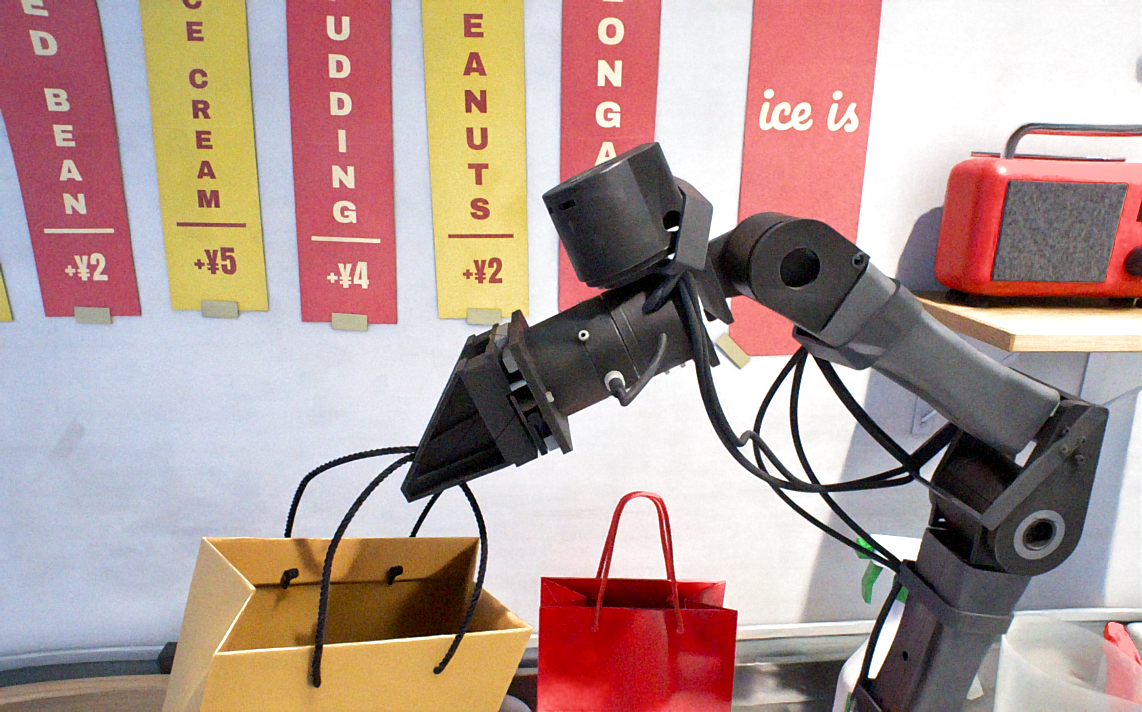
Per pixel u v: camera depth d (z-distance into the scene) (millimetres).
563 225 395
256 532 737
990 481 478
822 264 405
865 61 663
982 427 443
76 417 686
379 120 637
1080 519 458
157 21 597
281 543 468
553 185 668
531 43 632
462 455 425
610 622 630
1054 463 442
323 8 607
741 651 835
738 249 427
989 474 483
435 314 692
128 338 670
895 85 673
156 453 704
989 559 477
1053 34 674
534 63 637
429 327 695
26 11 587
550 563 781
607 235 385
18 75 599
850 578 824
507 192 665
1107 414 438
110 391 682
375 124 637
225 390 693
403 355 700
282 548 470
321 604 382
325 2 606
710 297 422
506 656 474
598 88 647
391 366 702
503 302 693
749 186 685
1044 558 464
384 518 747
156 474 710
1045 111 694
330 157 642
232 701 381
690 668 638
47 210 630
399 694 440
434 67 629
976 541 474
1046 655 856
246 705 387
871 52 661
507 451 403
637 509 773
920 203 708
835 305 412
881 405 766
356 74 624
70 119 611
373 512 744
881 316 412
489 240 675
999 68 678
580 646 633
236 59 611
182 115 620
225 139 629
